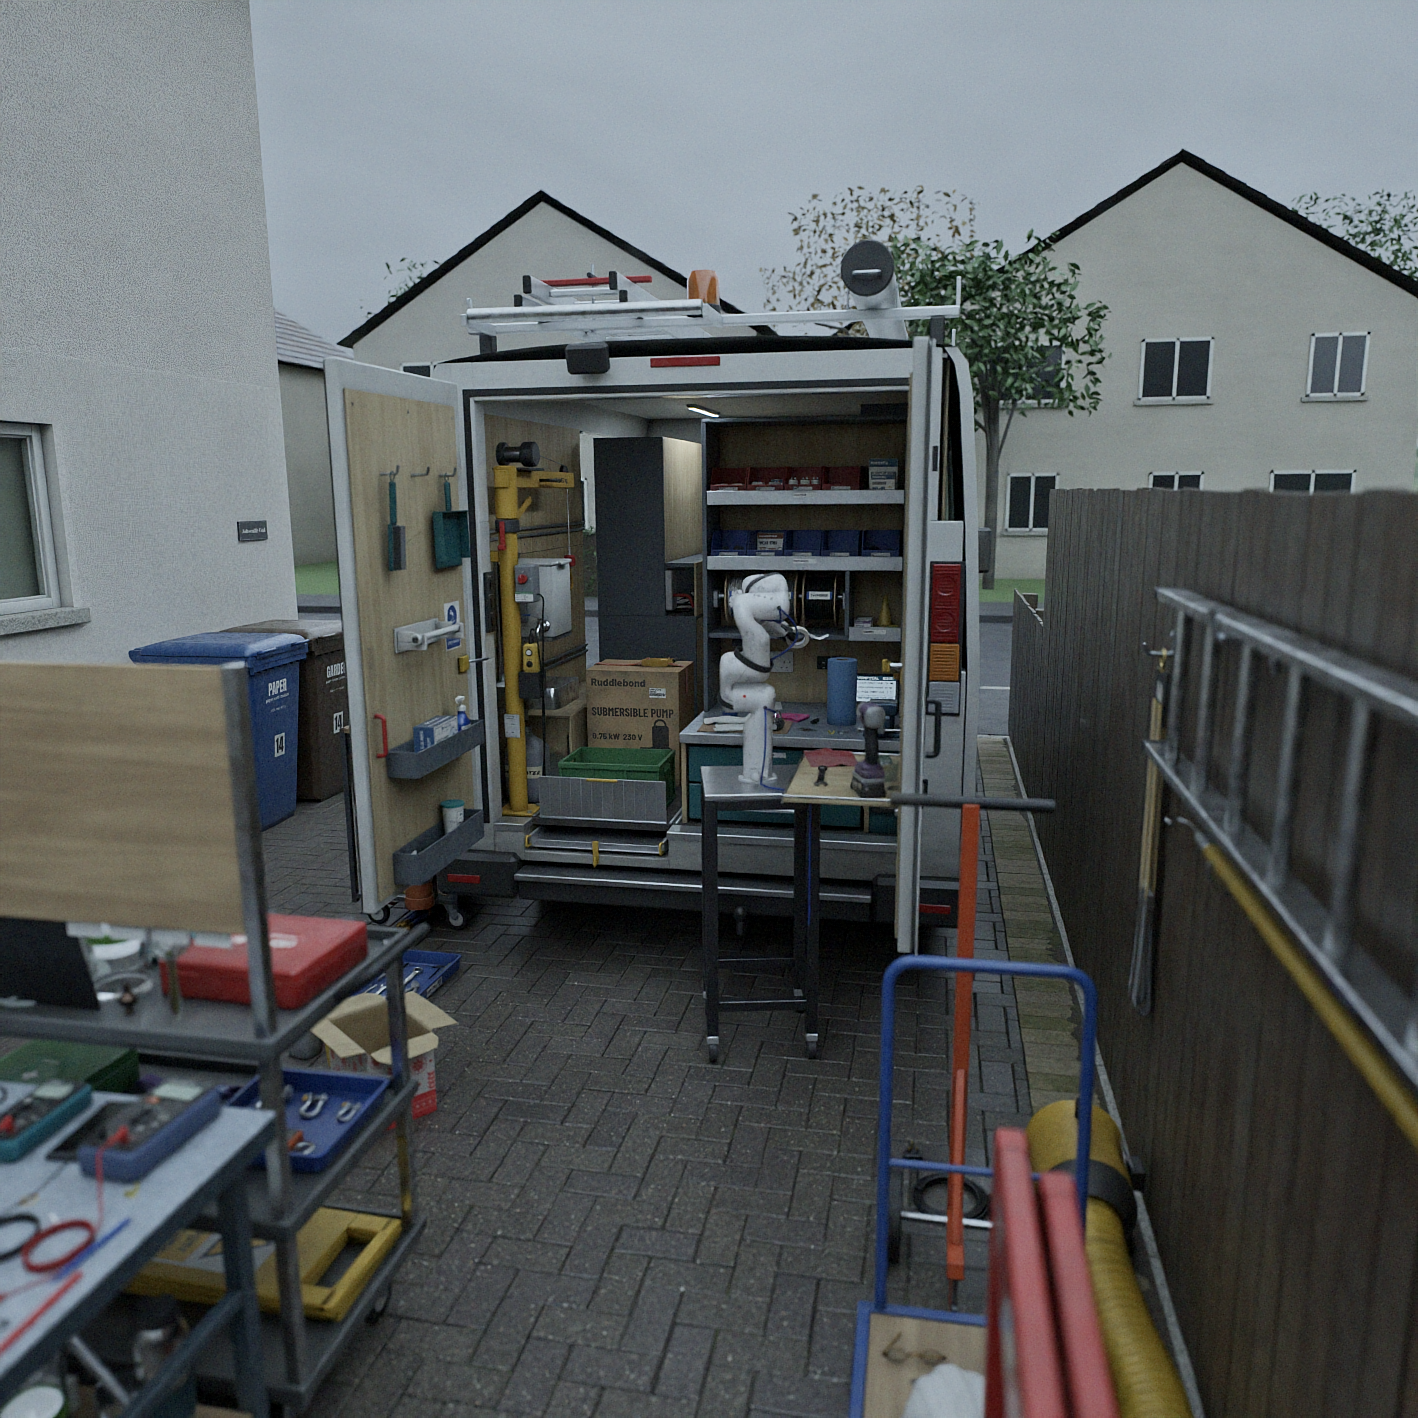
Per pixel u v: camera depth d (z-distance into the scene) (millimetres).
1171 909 2573
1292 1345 1662
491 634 4123
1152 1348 2189
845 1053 3631
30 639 5337
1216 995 2149
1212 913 2200
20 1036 2015
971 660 3732
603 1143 3139
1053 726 5143
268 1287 2263
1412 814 1304
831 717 4206
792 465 4495
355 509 3137
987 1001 3989
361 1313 2238
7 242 5140
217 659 5755
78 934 1976
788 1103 3335
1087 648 4092
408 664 3484
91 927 1967
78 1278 1448
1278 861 1583
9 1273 1465
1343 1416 1455
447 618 3752
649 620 5502
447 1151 3108
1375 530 1443
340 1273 2376
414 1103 3257
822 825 4135
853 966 4291
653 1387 2288
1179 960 2468
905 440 4390
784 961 3872
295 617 7543
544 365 3826
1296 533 1755
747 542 4380
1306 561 1706
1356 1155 1439
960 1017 2481
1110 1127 2785
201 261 6485
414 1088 2443
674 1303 2519
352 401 3104
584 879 4085
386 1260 2415
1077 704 4325
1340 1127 1497
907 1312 2258
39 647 5396
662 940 4553
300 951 2155
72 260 5526
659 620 5492
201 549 6564
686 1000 4017
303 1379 2055
